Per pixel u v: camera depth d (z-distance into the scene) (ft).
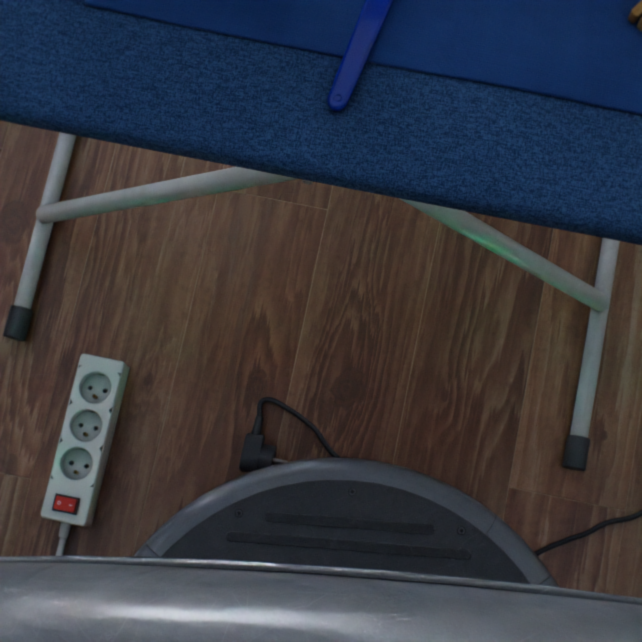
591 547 4.824
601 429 4.921
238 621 0.381
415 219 5.112
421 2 2.258
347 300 5.042
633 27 2.244
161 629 0.378
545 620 0.390
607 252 4.992
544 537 4.834
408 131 2.212
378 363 4.986
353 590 0.400
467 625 0.385
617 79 2.223
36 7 2.270
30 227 5.121
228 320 5.029
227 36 2.254
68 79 2.239
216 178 4.050
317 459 4.095
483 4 2.256
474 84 2.230
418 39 2.243
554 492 4.871
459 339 5.004
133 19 2.263
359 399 4.956
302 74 2.237
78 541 4.847
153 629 0.377
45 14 2.267
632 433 4.917
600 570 4.805
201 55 2.247
